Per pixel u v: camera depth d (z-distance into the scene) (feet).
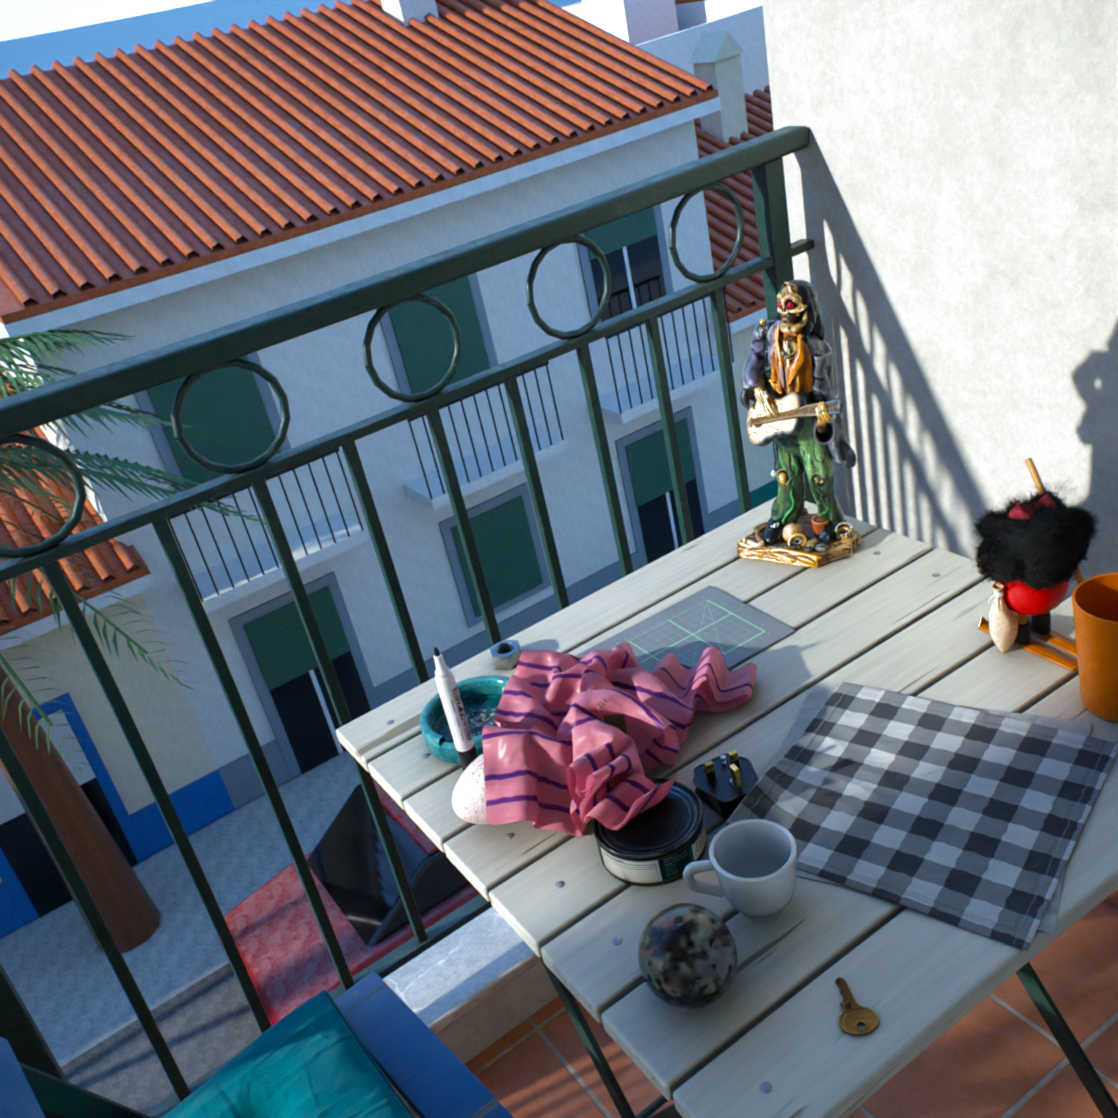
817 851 2.804
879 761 3.040
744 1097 2.299
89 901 4.262
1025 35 4.029
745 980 2.531
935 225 4.636
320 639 4.450
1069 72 3.955
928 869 2.690
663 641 3.741
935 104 4.418
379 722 3.681
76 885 4.216
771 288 5.200
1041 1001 4.133
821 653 3.521
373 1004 3.797
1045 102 4.062
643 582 4.116
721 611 3.828
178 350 3.807
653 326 4.882
